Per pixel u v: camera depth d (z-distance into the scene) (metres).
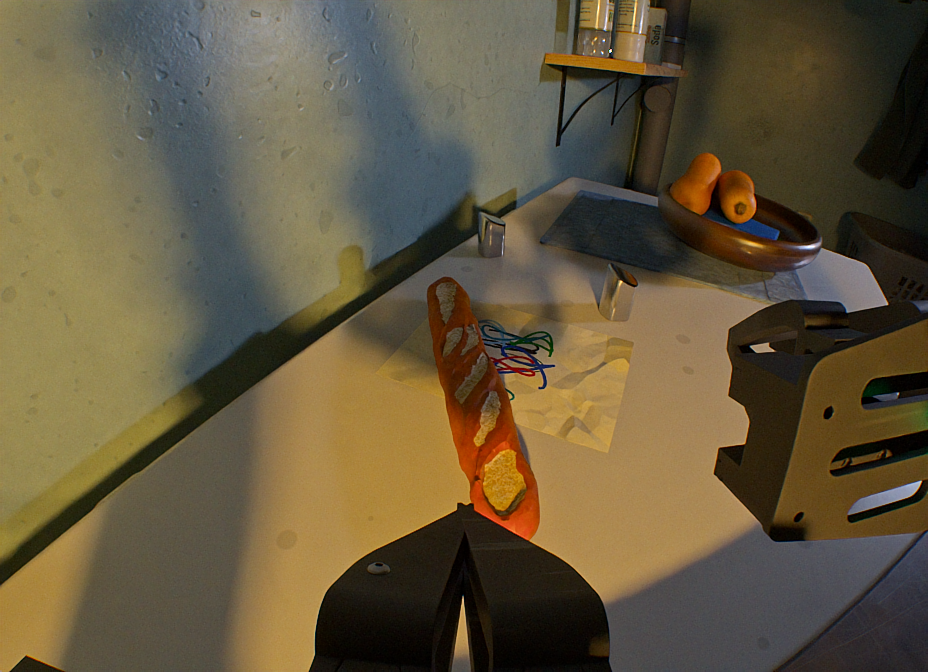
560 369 0.319
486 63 0.571
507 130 0.697
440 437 0.266
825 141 1.185
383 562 0.076
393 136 0.474
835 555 0.186
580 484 0.238
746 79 1.237
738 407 0.286
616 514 0.221
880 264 1.002
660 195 0.511
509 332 0.355
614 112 1.209
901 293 0.997
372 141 0.449
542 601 0.061
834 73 1.050
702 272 0.448
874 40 0.917
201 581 0.177
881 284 1.027
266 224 0.371
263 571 0.186
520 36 0.618
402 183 0.521
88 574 0.166
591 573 0.193
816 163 1.243
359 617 0.057
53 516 0.248
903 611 0.125
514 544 0.090
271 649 0.156
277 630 0.163
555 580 0.069
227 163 0.312
